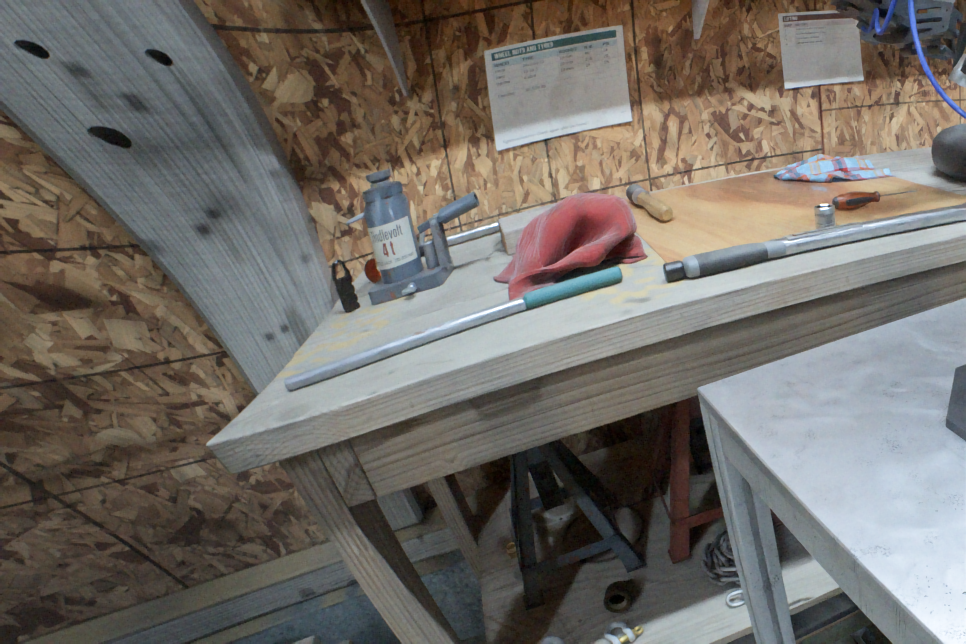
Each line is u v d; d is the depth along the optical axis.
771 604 0.692
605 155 1.126
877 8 0.628
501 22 0.904
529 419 0.600
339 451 0.485
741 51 1.185
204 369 0.823
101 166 0.663
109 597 0.876
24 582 0.821
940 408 0.523
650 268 0.730
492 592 0.931
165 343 0.787
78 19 0.619
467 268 0.818
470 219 1.021
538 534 1.076
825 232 0.746
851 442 0.485
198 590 0.919
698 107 1.189
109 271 0.732
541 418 0.608
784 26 1.204
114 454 0.808
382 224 0.687
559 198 1.109
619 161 1.147
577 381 0.617
